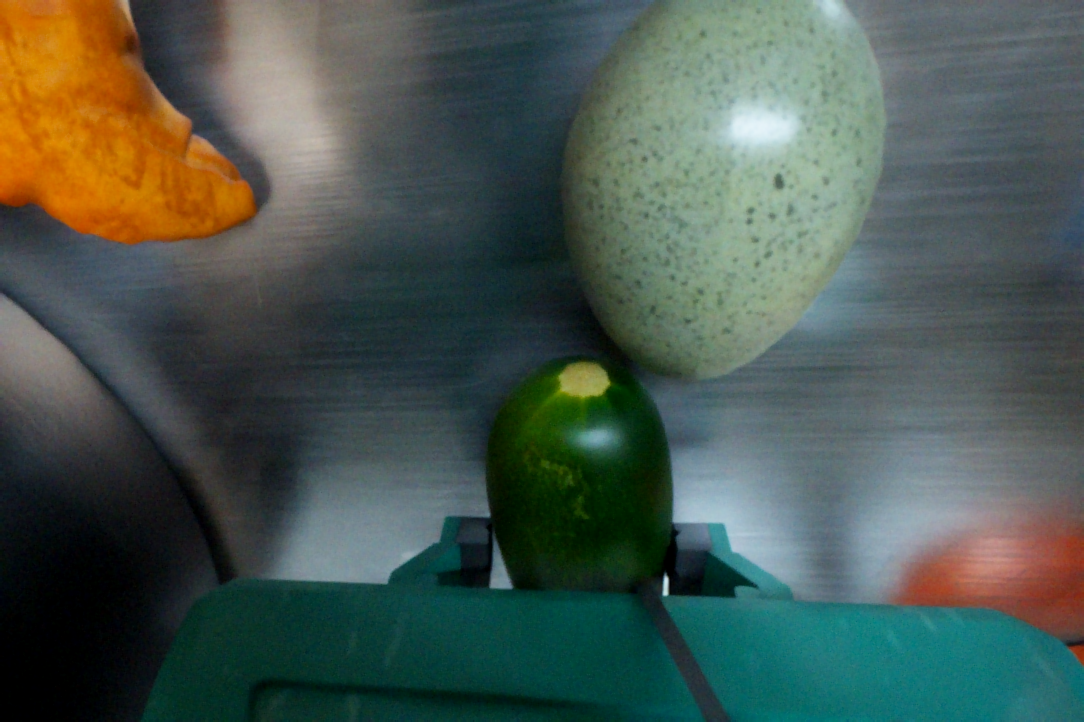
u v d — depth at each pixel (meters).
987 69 0.149
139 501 0.238
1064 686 0.139
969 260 0.175
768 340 0.153
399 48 0.167
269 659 0.173
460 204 0.188
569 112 0.169
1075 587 0.234
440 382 0.226
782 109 0.117
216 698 0.165
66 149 0.154
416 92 0.172
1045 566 0.231
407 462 0.250
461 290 0.204
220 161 0.182
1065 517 0.217
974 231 0.170
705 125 0.120
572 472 0.179
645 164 0.127
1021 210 0.165
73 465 0.213
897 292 0.183
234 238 0.206
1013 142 0.157
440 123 0.176
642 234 0.134
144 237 0.179
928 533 0.231
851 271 0.182
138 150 0.162
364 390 0.233
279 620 0.184
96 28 0.143
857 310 0.188
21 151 0.151
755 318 0.143
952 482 0.217
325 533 0.280
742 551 0.249
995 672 0.147
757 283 0.135
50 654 0.191
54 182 0.159
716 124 0.120
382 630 0.177
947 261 0.176
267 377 0.236
